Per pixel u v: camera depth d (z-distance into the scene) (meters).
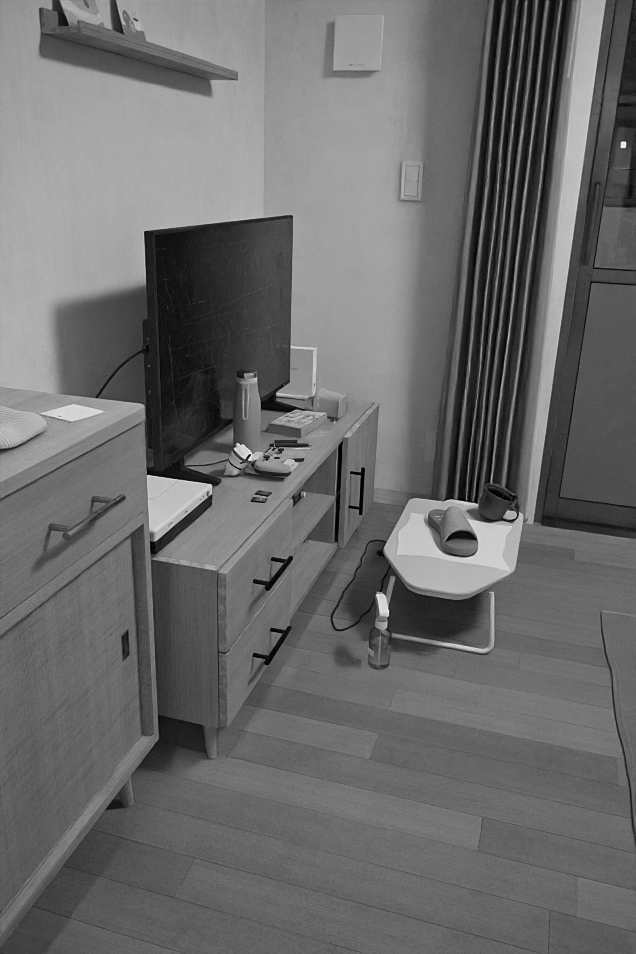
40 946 1.284
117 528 1.294
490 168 2.460
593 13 2.359
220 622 1.557
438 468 2.861
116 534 1.297
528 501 2.851
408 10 2.495
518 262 2.540
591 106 2.460
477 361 2.721
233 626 1.593
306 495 2.381
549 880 1.439
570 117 2.464
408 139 2.618
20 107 1.551
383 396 2.931
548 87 2.317
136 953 1.279
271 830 1.527
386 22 2.523
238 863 1.451
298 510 2.273
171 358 1.790
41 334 1.708
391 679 1.998
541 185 2.440
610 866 1.473
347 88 2.620
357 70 2.571
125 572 1.391
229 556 1.574
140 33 1.866
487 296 2.606
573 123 2.467
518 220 2.521
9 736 1.127
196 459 2.093
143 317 2.117
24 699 1.151
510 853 1.494
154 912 1.350
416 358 2.849
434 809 1.591
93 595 1.297
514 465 2.790
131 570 1.411
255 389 2.087
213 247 1.924
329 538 2.439
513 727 1.838
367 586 2.445
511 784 1.665
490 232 2.556
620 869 1.467
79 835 1.312
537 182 2.424
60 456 1.098
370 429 2.598
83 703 1.313
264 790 1.625
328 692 1.939
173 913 1.349
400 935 1.325
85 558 1.216
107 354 1.971
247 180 2.661
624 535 2.859
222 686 1.607
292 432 2.290
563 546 2.761
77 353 1.847
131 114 1.932
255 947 1.295
